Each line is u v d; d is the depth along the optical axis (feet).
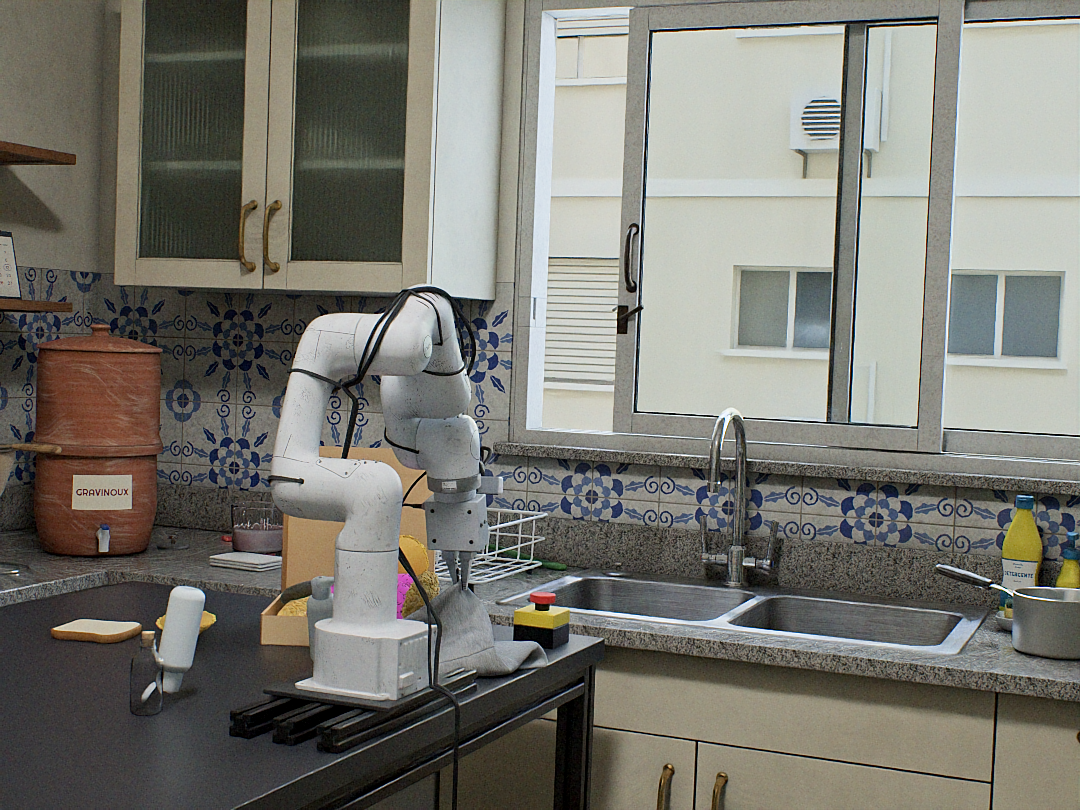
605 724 8.498
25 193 11.308
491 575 10.006
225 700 6.391
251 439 11.597
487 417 10.825
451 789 8.882
